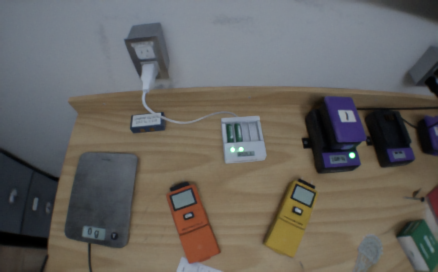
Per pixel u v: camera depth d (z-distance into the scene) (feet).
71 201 1.413
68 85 1.594
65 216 1.410
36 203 3.356
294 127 1.766
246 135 1.681
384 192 1.475
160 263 1.288
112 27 1.162
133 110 1.862
